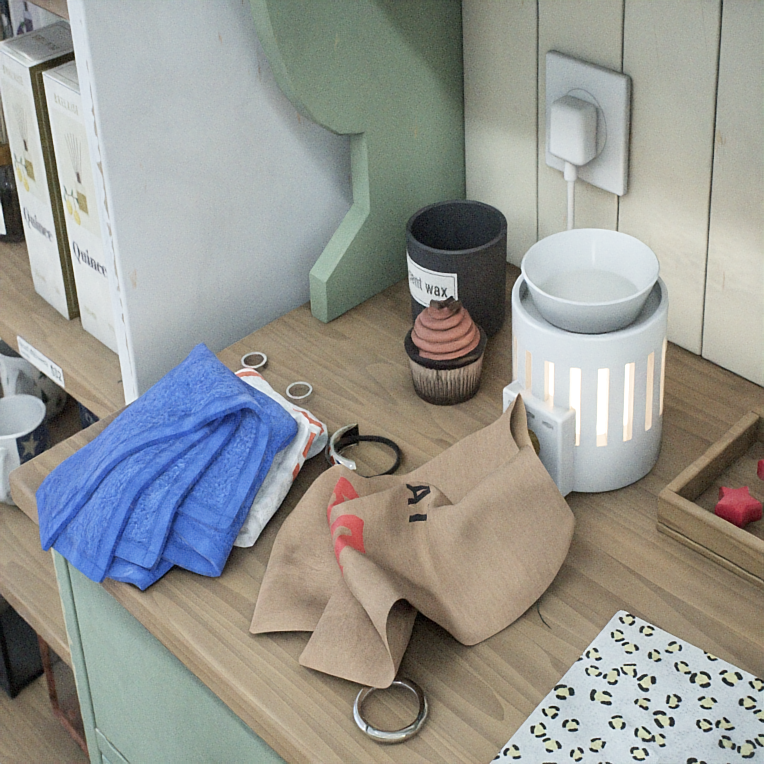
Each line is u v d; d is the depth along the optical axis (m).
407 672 0.868
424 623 0.902
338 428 1.077
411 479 1.013
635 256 0.997
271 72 1.168
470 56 1.209
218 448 0.976
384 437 1.053
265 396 1.014
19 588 1.600
